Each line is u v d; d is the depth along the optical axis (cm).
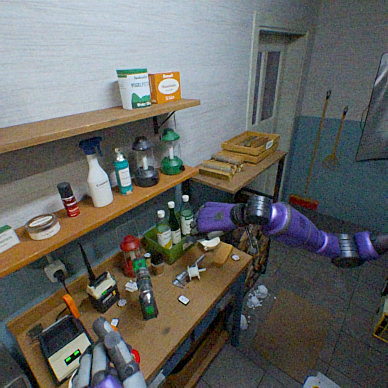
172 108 91.8
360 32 208.8
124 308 101.1
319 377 134.0
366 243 88.5
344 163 259.8
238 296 138.7
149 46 100.2
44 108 78.3
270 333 172.9
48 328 88.7
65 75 80.0
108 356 43.2
